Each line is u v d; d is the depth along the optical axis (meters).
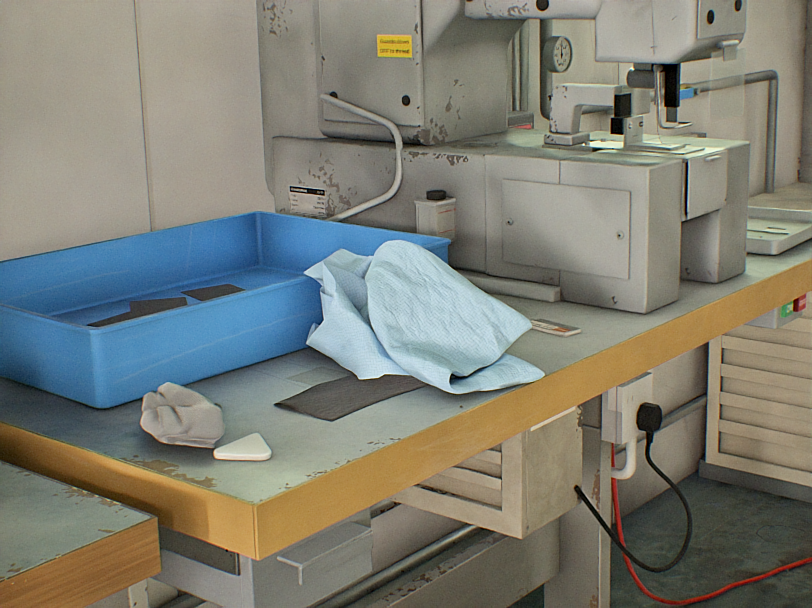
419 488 1.730
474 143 1.524
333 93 1.564
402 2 1.474
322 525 0.944
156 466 0.964
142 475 0.961
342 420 1.051
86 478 1.007
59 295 1.387
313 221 1.512
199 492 0.923
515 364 1.127
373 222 1.547
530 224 1.401
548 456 1.659
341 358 1.165
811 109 3.141
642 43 1.337
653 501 2.809
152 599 1.751
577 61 2.368
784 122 3.085
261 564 0.945
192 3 1.666
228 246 1.548
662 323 1.309
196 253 1.514
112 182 1.607
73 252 1.392
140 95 1.622
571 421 1.691
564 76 2.342
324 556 0.961
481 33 1.534
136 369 1.104
